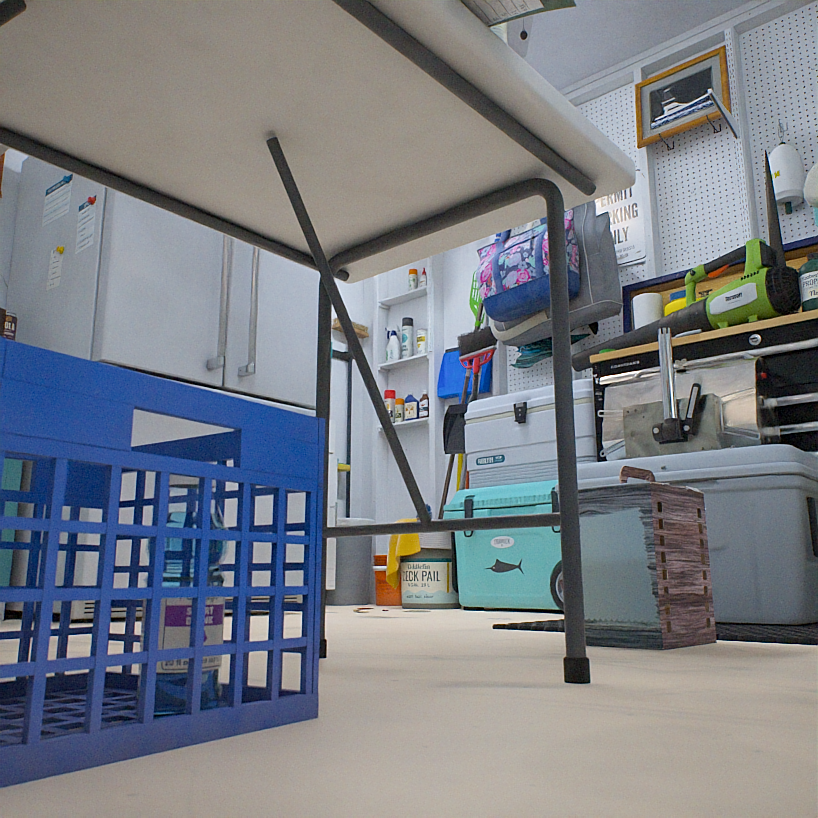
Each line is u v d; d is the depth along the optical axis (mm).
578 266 3227
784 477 1952
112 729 540
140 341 2491
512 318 3415
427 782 483
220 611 676
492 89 922
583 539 1519
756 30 3269
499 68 889
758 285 2512
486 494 3134
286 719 676
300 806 432
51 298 2706
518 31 2898
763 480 1976
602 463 2287
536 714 725
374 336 4378
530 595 2929
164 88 921
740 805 435
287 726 667
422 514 1132
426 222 1233
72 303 2590
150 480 2447
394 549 3374
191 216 1204
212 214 1236
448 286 4192
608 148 1084
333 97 937
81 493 892
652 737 621
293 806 433
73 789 470
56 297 2680
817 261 2444
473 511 3168
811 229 2992
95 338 2441
